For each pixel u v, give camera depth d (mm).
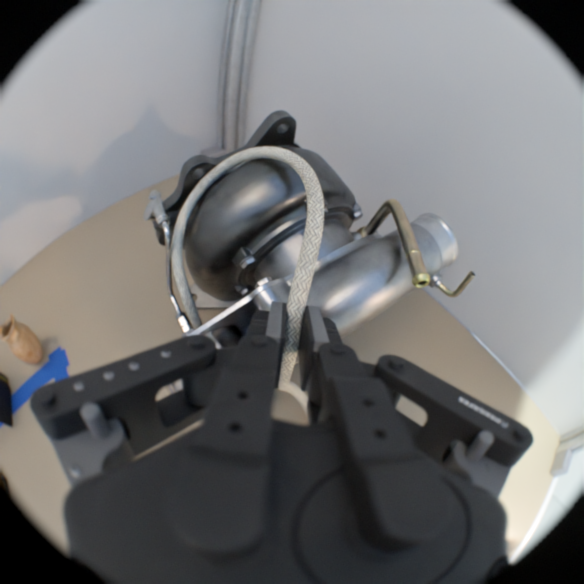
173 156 396
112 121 257
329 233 178
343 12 171
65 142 213
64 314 228
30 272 247
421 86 190
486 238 233
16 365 162
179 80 289
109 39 139
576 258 141
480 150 187
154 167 381
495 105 143
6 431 99
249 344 76
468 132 186
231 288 225
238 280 197
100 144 268
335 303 133
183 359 62
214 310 273
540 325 208
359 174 321
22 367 166
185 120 359
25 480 74
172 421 61
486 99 146
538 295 201
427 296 332
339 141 312
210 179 168
